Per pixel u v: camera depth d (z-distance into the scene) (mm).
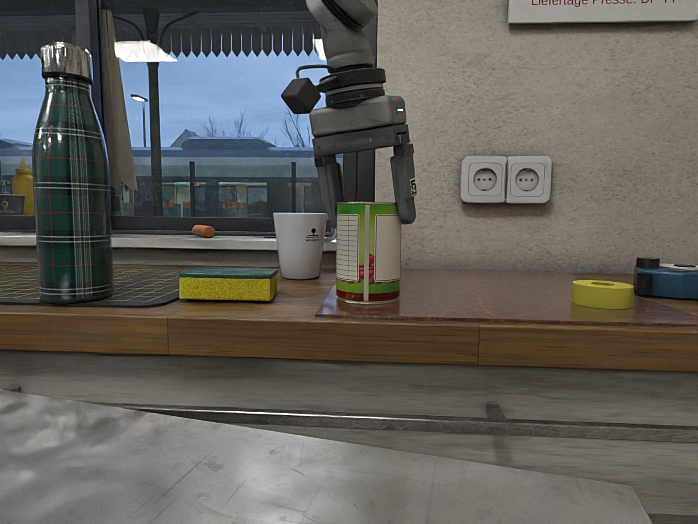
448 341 423
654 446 437
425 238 824
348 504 238
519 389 440
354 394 451
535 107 787
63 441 299
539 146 794
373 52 882
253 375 456
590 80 777
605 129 784
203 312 456
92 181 476
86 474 262
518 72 783
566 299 532
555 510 235
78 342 448
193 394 463
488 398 443
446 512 232
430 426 406
